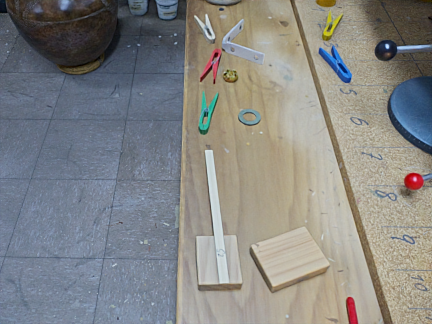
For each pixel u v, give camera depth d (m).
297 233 0.410
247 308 0.377
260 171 0.482
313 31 0.640
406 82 0.534
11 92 1.826
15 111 1.744
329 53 0.602
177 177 1.501
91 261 1.287
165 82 1.859
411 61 0.587
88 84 1.856
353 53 0.601
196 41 0.658
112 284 1.236
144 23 2.183
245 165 0.488
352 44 0.616
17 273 1.263
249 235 0.426
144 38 2.091
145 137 1.635
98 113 1.730
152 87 1.837
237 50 0.623
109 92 1.818
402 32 0.635
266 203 0.452
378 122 0.507
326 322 0.367
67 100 1.786
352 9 0.681
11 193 1.463
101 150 1.592
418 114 0.495
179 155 1.571
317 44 0.617
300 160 0.492
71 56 1.741
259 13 0.711
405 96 0.517
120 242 1.329
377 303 0.378
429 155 0.471
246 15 0.707
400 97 0.515
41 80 1.879
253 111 0.545
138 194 1.453
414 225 0.411
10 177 1.510
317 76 0.569
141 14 2.232
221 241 0.404
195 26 0.686
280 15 0.706
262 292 0.386
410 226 0.410
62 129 1.670
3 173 1.523
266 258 0.393
